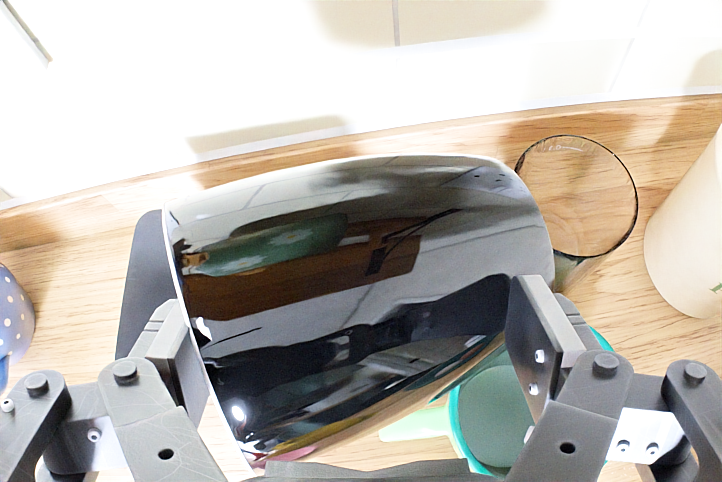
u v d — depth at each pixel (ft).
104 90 0.905
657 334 1.126
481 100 1.117
